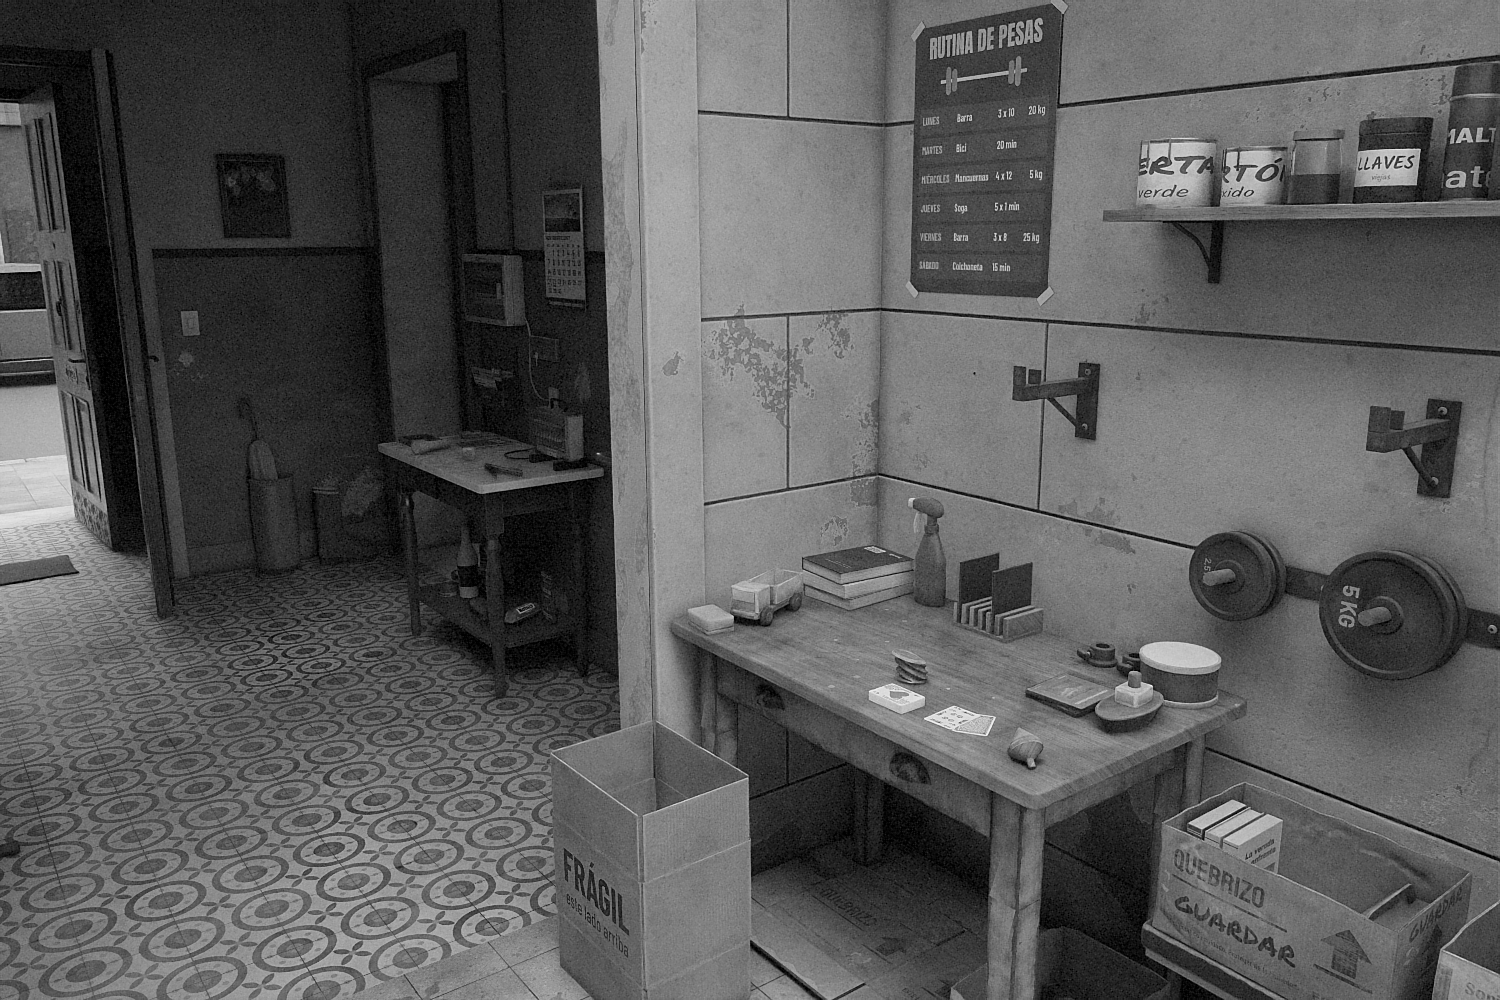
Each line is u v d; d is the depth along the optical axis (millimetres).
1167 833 1962
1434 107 1828
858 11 2696
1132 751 1947
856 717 2124
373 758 3640
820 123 2685
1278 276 2068
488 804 3344
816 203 2717
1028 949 1963
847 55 2698
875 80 2762
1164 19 2178
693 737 2742
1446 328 1857
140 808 3329
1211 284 2174
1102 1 2279
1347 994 1737
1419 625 1870
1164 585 2345
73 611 5078
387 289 5722
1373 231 1927
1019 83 2464
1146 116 2235
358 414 5947
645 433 2545
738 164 2565
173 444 5444
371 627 4855
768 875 2968
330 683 4251
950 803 2017
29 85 6261
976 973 2264
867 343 2891
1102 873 2576
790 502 2825
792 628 2559
